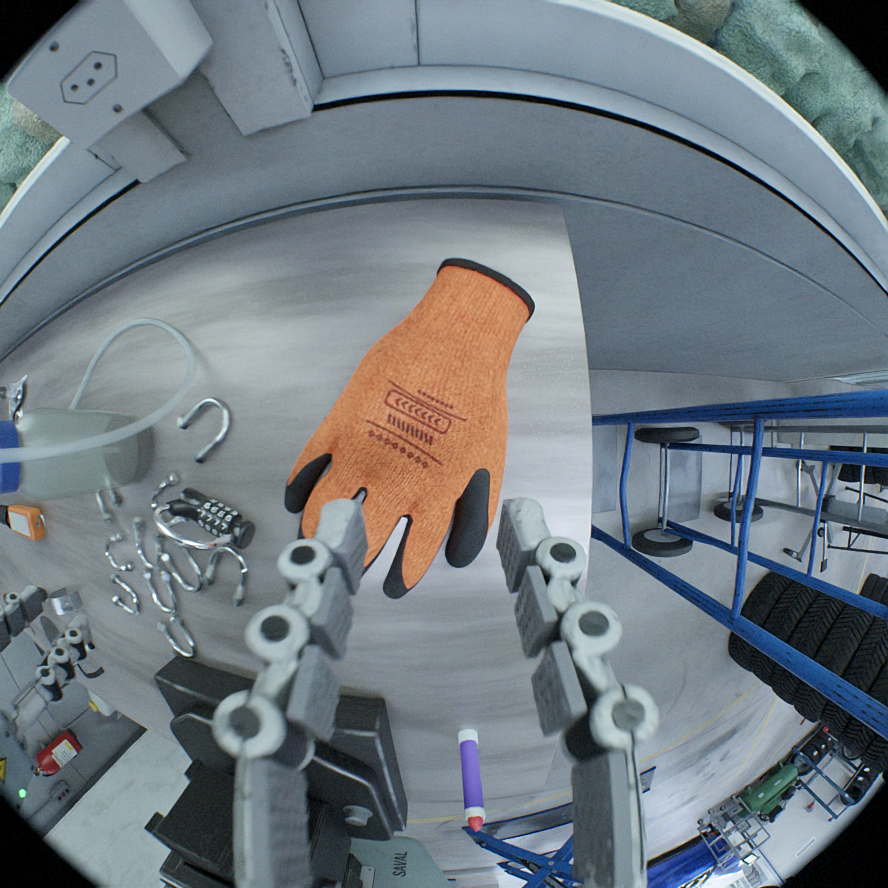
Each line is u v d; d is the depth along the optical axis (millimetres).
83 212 131
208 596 237
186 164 137
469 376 199
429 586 235
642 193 204
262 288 232
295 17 63
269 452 234
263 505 235
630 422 642
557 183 214
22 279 314
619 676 1150
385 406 197
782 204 135
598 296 462
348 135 158
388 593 218
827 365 625
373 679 237
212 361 233
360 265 232
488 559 235
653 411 554
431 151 183
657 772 1171
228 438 234
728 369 960
